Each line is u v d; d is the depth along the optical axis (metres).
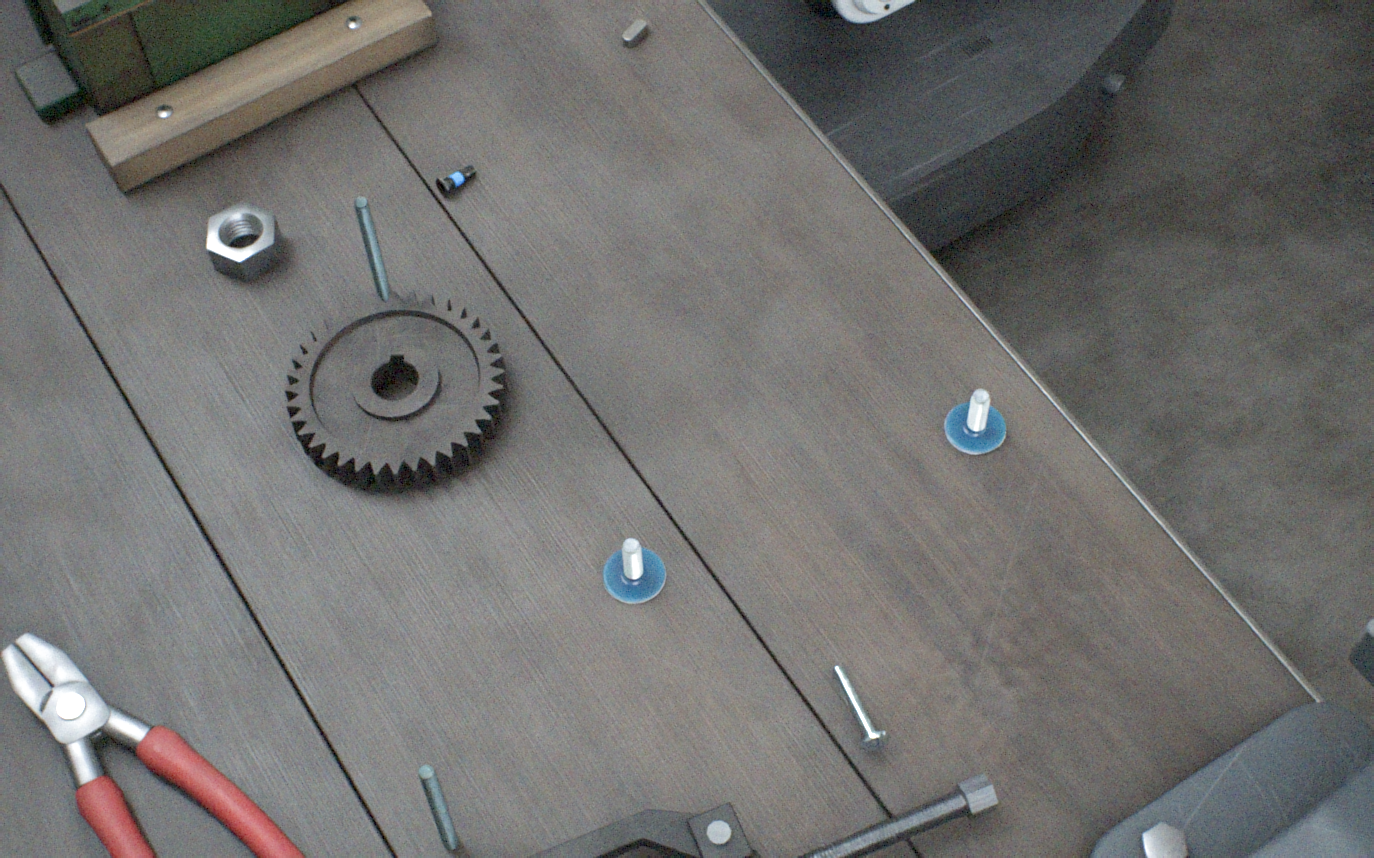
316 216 0.935
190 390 0.886
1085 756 0.785
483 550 0.840
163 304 0.911
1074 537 0.835
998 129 1.841
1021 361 0.882
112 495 0.860
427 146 0.955
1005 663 0.806
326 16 0.970
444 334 0.882
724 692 0.803
